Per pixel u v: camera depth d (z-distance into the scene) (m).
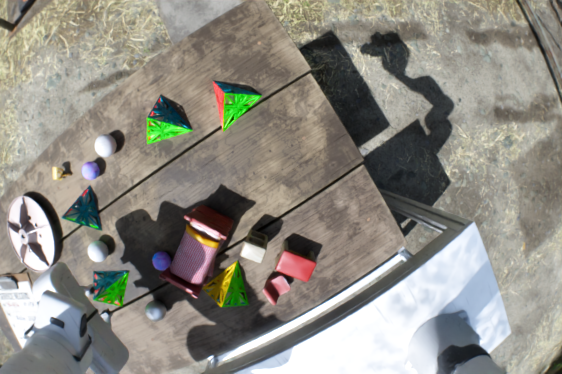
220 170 0.476
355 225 0.480
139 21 1.291
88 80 1.272
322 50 1.314
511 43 1.359
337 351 0.457
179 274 0.389
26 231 0.418
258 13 0.487
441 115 1.323
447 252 0.470
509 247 1.315
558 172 1.345
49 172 0.463
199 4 1.295
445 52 1.337
